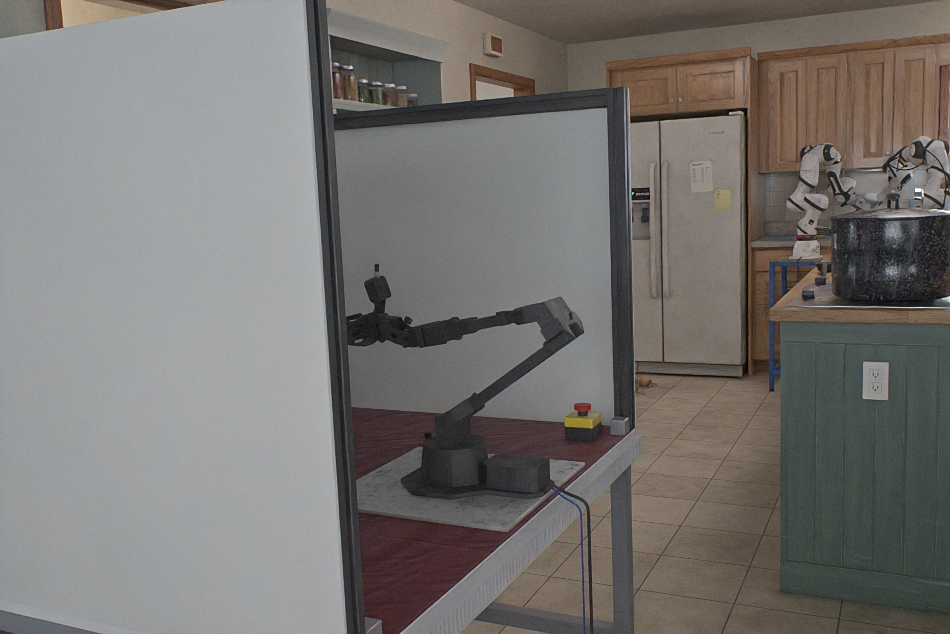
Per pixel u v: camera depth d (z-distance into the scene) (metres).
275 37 1.011
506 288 2.293
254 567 1.134
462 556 1.453
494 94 7.431
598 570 3.130
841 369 2.736
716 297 6.093
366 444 2.149
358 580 1.111
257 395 1.093
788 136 6.217
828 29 6.313
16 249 1.242
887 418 2.700
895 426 2.694
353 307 2.501
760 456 4.364
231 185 1.066
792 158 6.229
